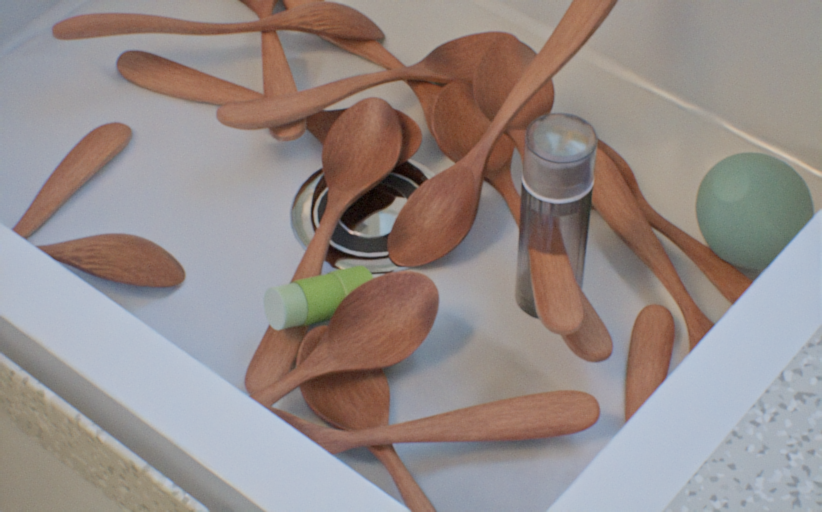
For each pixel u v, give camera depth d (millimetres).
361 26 960
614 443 504
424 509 743
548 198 767
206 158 914
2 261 555
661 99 945
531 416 771
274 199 892
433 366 813
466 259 862
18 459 633
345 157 898
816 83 869
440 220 867
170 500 484
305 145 920
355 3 1004
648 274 855
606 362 816
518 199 848
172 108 941
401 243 865
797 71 872
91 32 908
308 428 764
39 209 877
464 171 857
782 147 912
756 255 820
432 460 776
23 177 904
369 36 961
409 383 807
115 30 912
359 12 970
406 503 745
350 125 904
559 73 961
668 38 921
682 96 940
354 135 903
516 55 886
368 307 810
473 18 994
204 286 850
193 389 518
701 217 823
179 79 945
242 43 979
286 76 929
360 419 786
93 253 836
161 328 831
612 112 938
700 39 905
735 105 918
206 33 938
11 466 646
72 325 536
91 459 510
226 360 817
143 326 536
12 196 894
